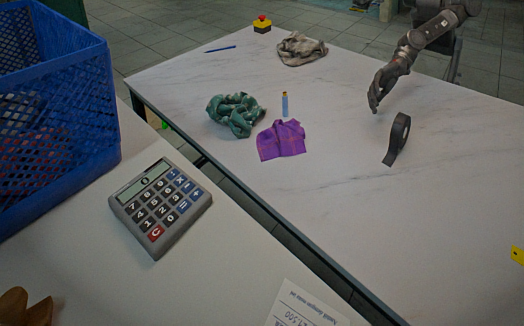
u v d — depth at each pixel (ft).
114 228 1.463
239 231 1.443
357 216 1.860
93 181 1.723
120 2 15.197
